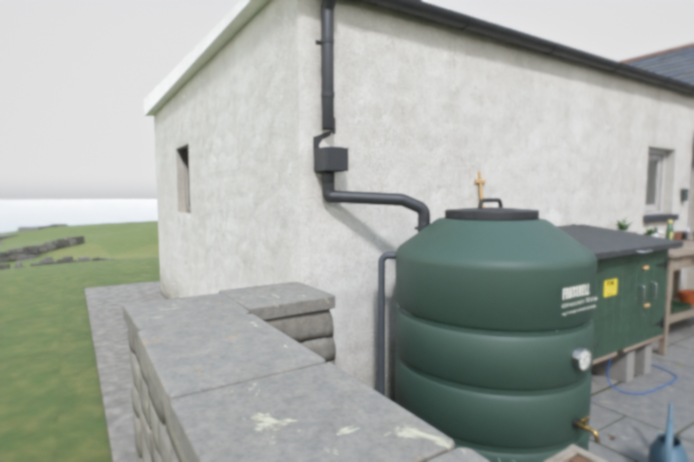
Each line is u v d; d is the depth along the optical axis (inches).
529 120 127.70
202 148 151.51
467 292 71.12
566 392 72.43
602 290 106.02
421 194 107.35
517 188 126.95
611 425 98.24
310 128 89.86
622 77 153.54
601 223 153.10
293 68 89.10
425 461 30.23
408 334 80.91
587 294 73.07
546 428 71.14
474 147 116.21
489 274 69.52
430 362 76.25
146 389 58.60
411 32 102.28
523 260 69.15
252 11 103.13
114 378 126.26
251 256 115.12
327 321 79.50
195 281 169.87
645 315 119.12
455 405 73.63
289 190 93.55
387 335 104.77
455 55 110.08
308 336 77.24
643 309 118.18
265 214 105.46
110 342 157.65
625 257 110.91
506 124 122.46
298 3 86.75
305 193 90.37
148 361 50.11
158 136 222.64
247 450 30.99
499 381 70.45
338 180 94.30
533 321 69.22
